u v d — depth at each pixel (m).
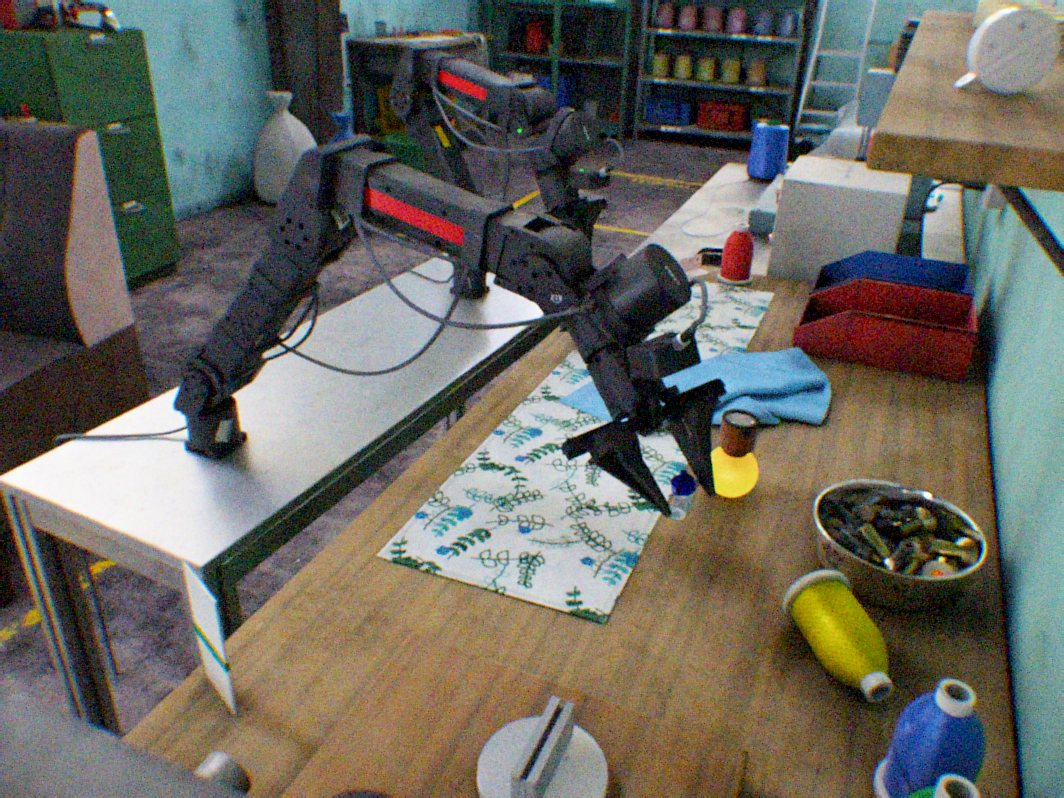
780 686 0.734
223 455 1.037
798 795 0.639
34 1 3.319
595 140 1.283
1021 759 0.679
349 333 1.374
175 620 1.960
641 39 6.644
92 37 3.275
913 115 0.435
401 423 1.139
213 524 0.920
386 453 1.126
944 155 0.386
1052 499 0.761
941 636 0.795
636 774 0.610
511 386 1.213
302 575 0.840
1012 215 1.401
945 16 1.194
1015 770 0.666
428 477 1.001
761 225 2.060
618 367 0.750
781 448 1.086
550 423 1.120
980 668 0.760
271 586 2.073
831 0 6.423
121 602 2.006
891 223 1.659
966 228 2.150
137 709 1.733
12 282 2.036
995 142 0.378
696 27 6.567
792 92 6.373
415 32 6.164
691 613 0.811
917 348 1.272
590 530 0.918
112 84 3.400
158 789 0.191
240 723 0.681
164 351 3.208
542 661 0.750
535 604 0.815
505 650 0.760
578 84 7.431
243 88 4.896
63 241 1.999
